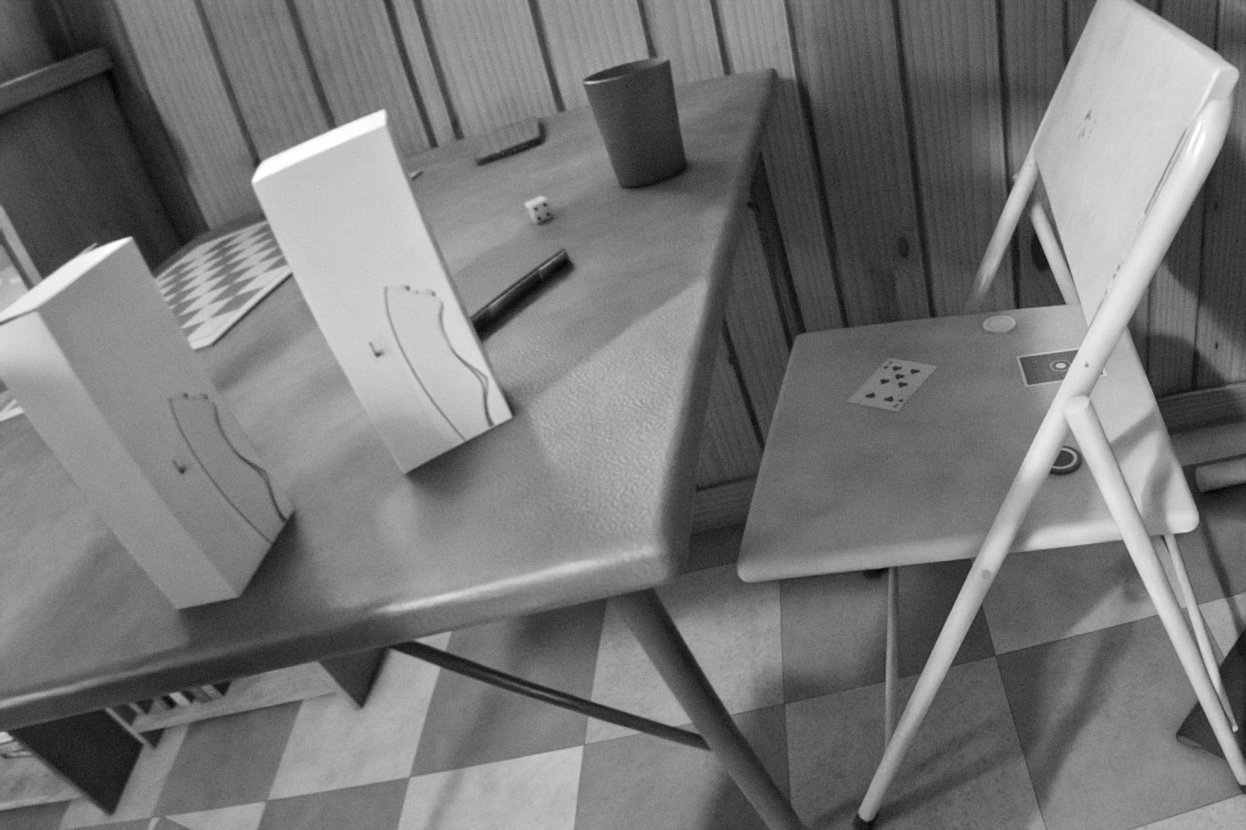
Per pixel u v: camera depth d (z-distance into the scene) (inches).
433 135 29.82
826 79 35.61
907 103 38.05
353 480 10.47
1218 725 31.86
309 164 7.58
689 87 31.38
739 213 19.00
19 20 13.80
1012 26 36.87
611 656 42.01
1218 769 37.90
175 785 30.94
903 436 29.38
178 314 17.09
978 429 29.71
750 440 47.39
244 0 21.37
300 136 26.41
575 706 12.80
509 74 29.57
